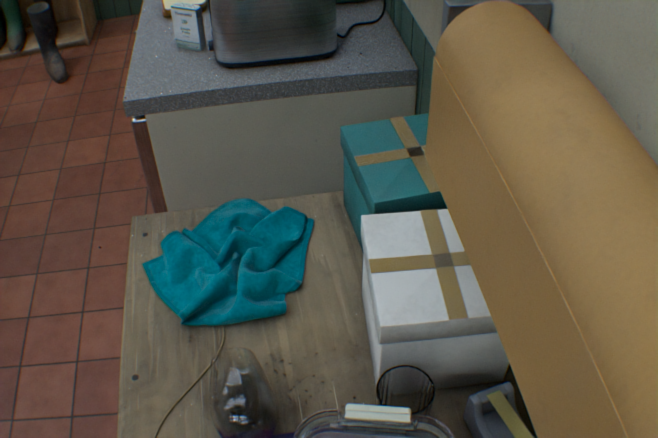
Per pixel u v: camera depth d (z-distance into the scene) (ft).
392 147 3.020
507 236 1.660
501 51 1.794
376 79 4.336
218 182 4.743
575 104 1.550
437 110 2.166
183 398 2.630
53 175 8.344
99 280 6.952
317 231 3.344
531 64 1.705
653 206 1.267
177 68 4.420
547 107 1.572
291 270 3.139
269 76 4.290
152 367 2.745
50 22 9.817
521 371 1.645
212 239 3.303
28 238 7.460
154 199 4.855
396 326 2.278
